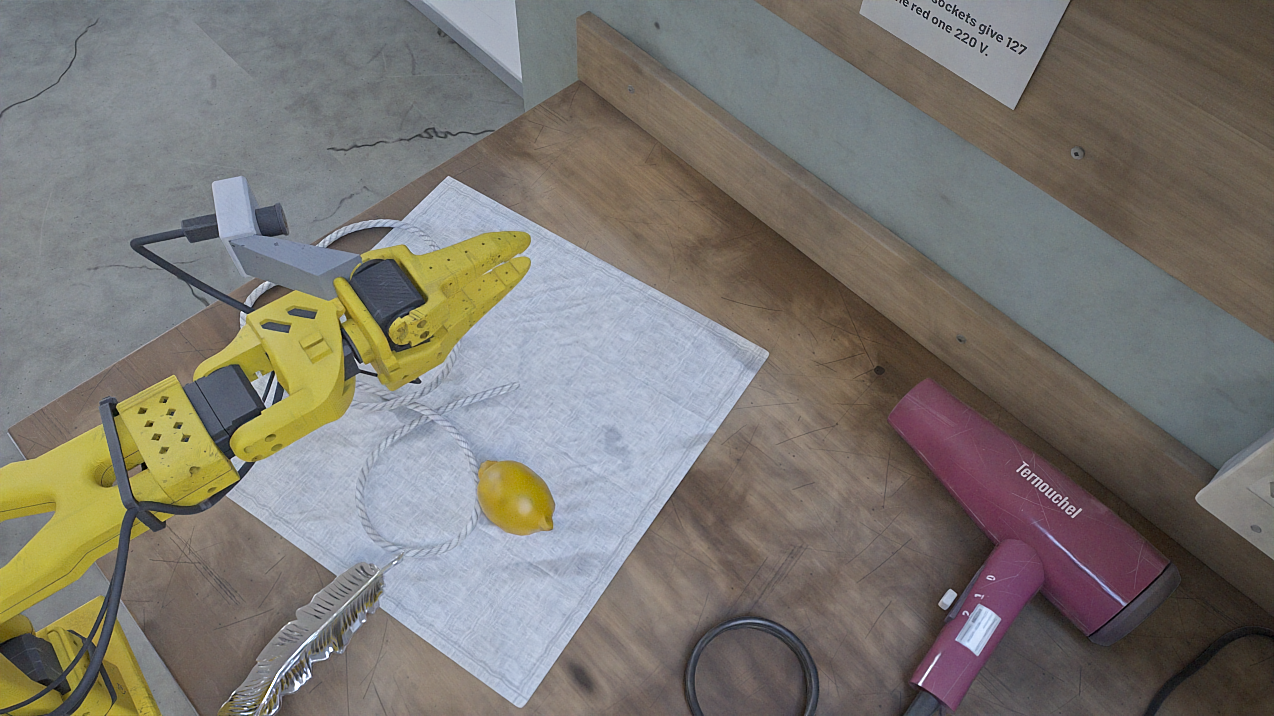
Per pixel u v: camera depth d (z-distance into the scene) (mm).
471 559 670
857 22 628
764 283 812
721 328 784
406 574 663
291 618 645
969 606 624
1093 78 525
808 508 701
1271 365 568
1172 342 613
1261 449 561
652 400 745
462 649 636
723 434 732
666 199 860
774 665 638
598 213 849
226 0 2326
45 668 476
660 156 889
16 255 1887
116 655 601
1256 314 536
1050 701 632
